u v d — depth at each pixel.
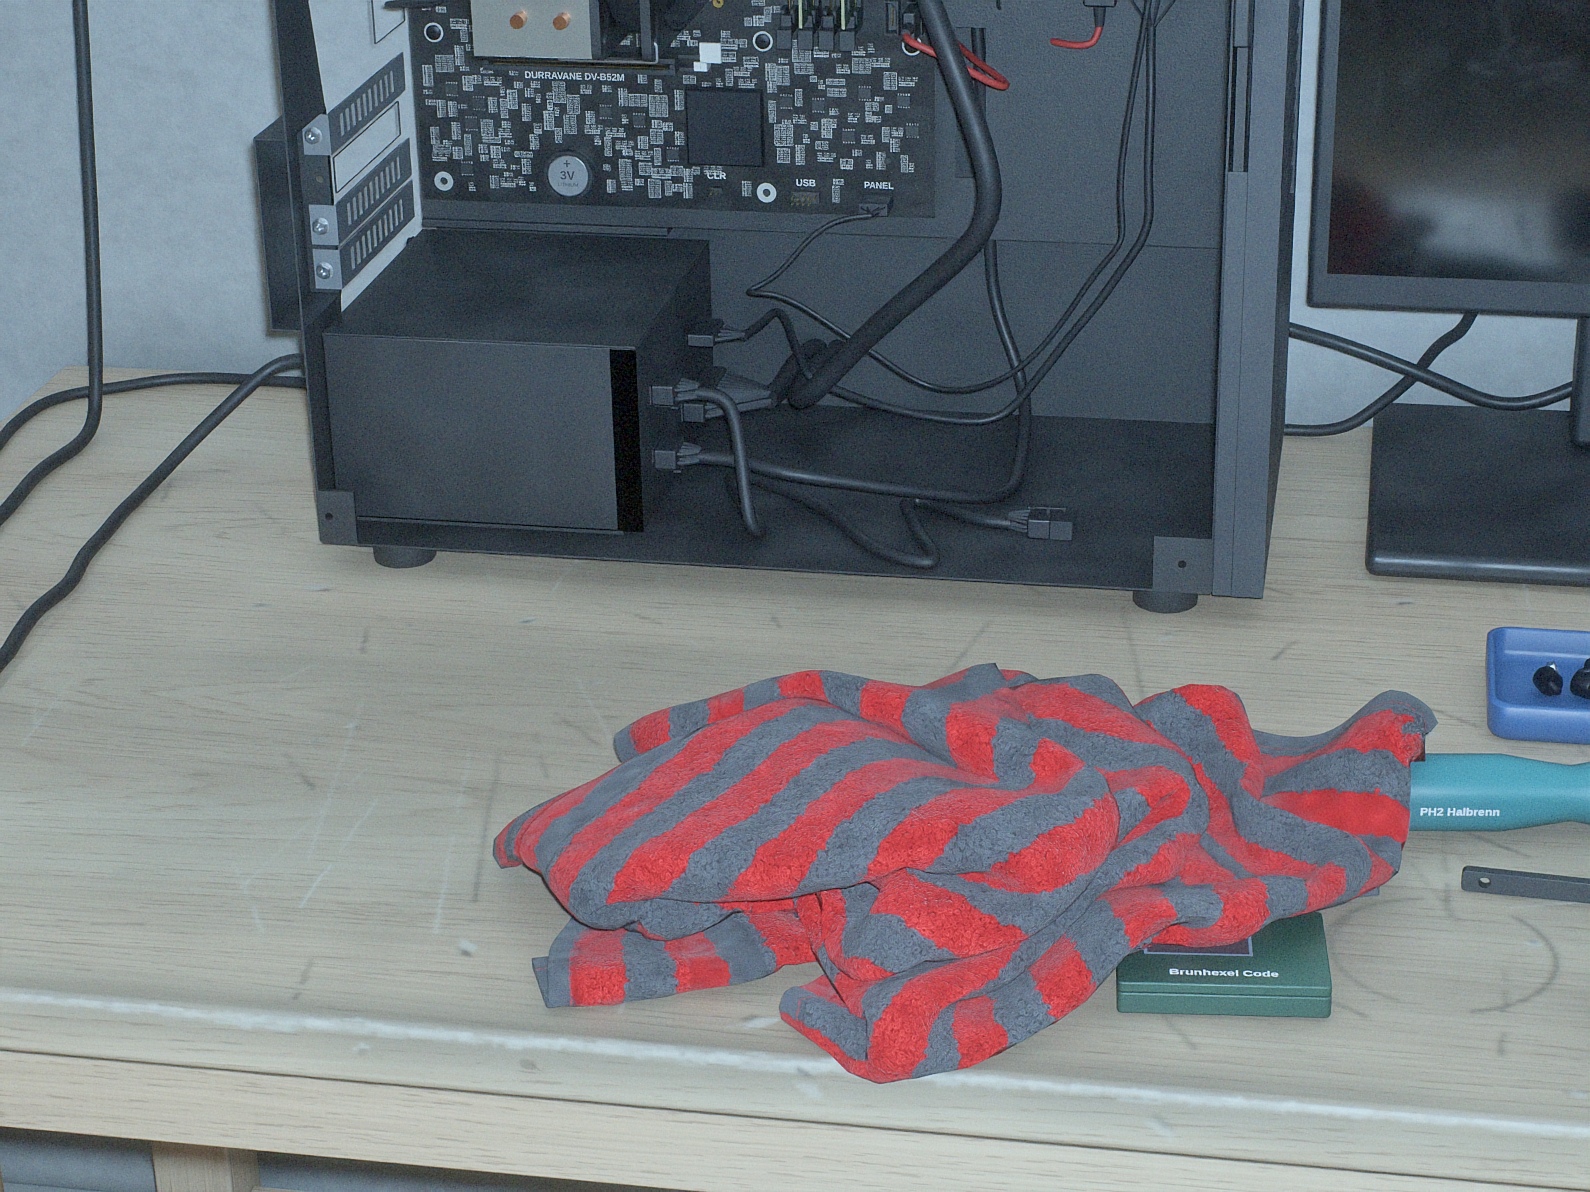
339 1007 1.052
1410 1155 0.989
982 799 1.027
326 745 1.230
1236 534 1.295
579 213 1.481
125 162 1.602
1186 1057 1.013
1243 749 1.137
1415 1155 0.988
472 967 1.074
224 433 1.544
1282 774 1.159
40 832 1.169
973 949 1.014
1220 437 1.279
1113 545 1.358
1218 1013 1.033
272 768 1.213
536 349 1.345
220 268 1.616
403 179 1.459
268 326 1.624
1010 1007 1.017
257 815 1.178
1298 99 1.396
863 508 1.401
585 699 1.263
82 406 1.583
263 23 1.557
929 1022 1.003
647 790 1.075
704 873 1.029
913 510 1.383
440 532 1.386
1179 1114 0.998
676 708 1.153
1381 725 1.132
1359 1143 0.990
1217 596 1.343
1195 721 1.157
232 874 1.137
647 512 1.376
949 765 1.089
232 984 1.067
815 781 1.050
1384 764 1.121
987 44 1.412
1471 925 1.086
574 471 1.365
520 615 1.339
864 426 1.494
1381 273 1.382
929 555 1.337
